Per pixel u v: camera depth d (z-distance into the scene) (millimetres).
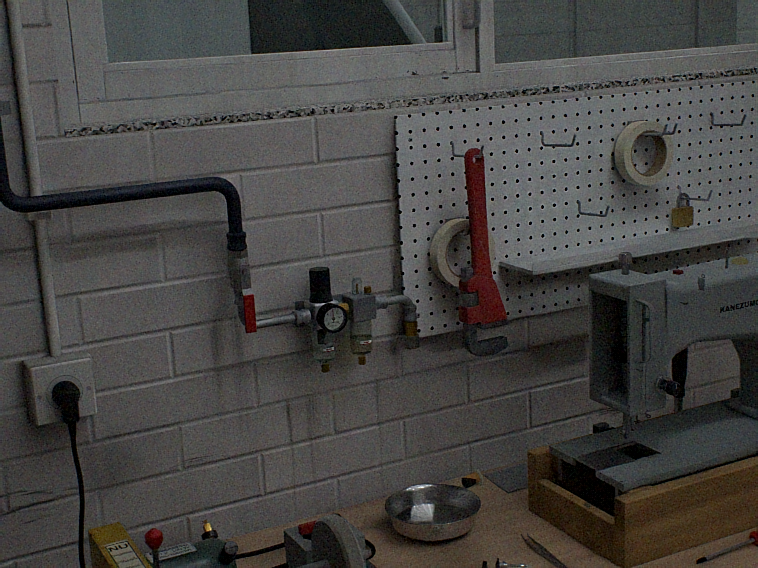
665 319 1637
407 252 1817
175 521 1738
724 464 1710
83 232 1591
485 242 1786
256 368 1755
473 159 1844
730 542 1657
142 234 1631
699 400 2216
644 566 1598
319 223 1760
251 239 1712
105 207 1599
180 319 1682
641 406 1646
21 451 1606
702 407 1885
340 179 1764
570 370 2051
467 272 1779
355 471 1874
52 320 1573
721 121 2080
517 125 1872
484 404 1974
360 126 1763
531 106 1878
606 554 1623
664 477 1633
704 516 1644
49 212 1542
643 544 1597
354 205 1783
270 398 1776
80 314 1610
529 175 1901
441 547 1684
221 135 1660
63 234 1578
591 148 1952
